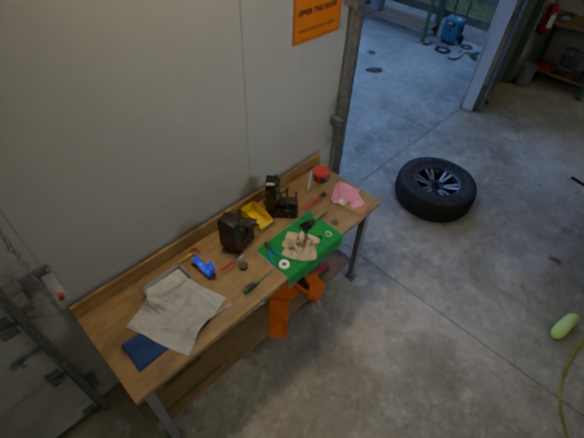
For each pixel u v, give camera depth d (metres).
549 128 5.128
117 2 1.370
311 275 3.002
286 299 2.905
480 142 4.837
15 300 1.674
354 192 2.735
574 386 2.759
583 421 2.597
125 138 1.682
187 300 2.103
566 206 4.078
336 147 2.979
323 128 2.808
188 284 2.133
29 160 1.439
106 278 2.042
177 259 2.292
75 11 1.291
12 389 1.903
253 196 2.566
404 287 3.299
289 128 2.509
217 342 2.677
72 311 1.948
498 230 3.797
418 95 5.605
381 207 3.958
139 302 2.084
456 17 6.723
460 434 2.514
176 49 1.633
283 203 2.476
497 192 4.190
